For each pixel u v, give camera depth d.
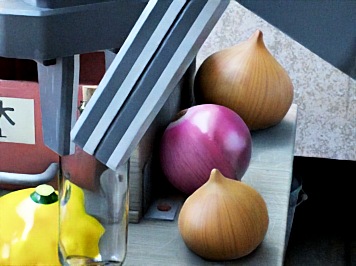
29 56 0.432
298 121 1.787
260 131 0.856
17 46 0.431
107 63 0.501
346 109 1.763
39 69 0.476
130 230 0.654
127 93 0.259
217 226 0.593
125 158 0.276
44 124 0.484
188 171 0.676
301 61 1.745
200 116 0.685
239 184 0.616
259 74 0.808
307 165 2.405
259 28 1.736
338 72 1.741
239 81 0.804
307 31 0.236
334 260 2.236
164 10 0.252
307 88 1.761
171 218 0.669
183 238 0.614
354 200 2.421
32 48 0.430
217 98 0.810
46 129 0.483
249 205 0.602
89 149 0.265
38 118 0.659
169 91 0.275
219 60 0.822
